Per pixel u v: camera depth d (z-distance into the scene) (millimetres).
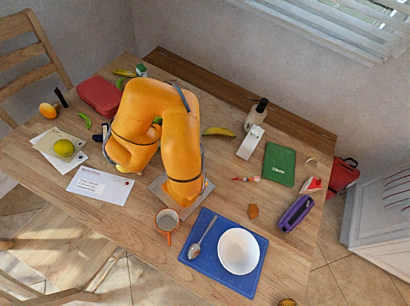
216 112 1117
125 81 1113
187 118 427
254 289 730
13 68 1125
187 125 418
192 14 1463
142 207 807
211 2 1350
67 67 1404
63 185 797
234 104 1598
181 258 738
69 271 917
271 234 843
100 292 1266
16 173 789
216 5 1349
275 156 1025
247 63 1540
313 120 1631
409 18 992
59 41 1273
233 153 1005
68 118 943
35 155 835
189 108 441
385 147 1521
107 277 1309
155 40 1768
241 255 772
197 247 761
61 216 1019
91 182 817
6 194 1440
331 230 1728
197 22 1489
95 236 1002
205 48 1608
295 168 1025
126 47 1807
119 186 829
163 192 839
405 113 1301
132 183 844
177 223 765
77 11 1282
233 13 1338
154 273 1363
